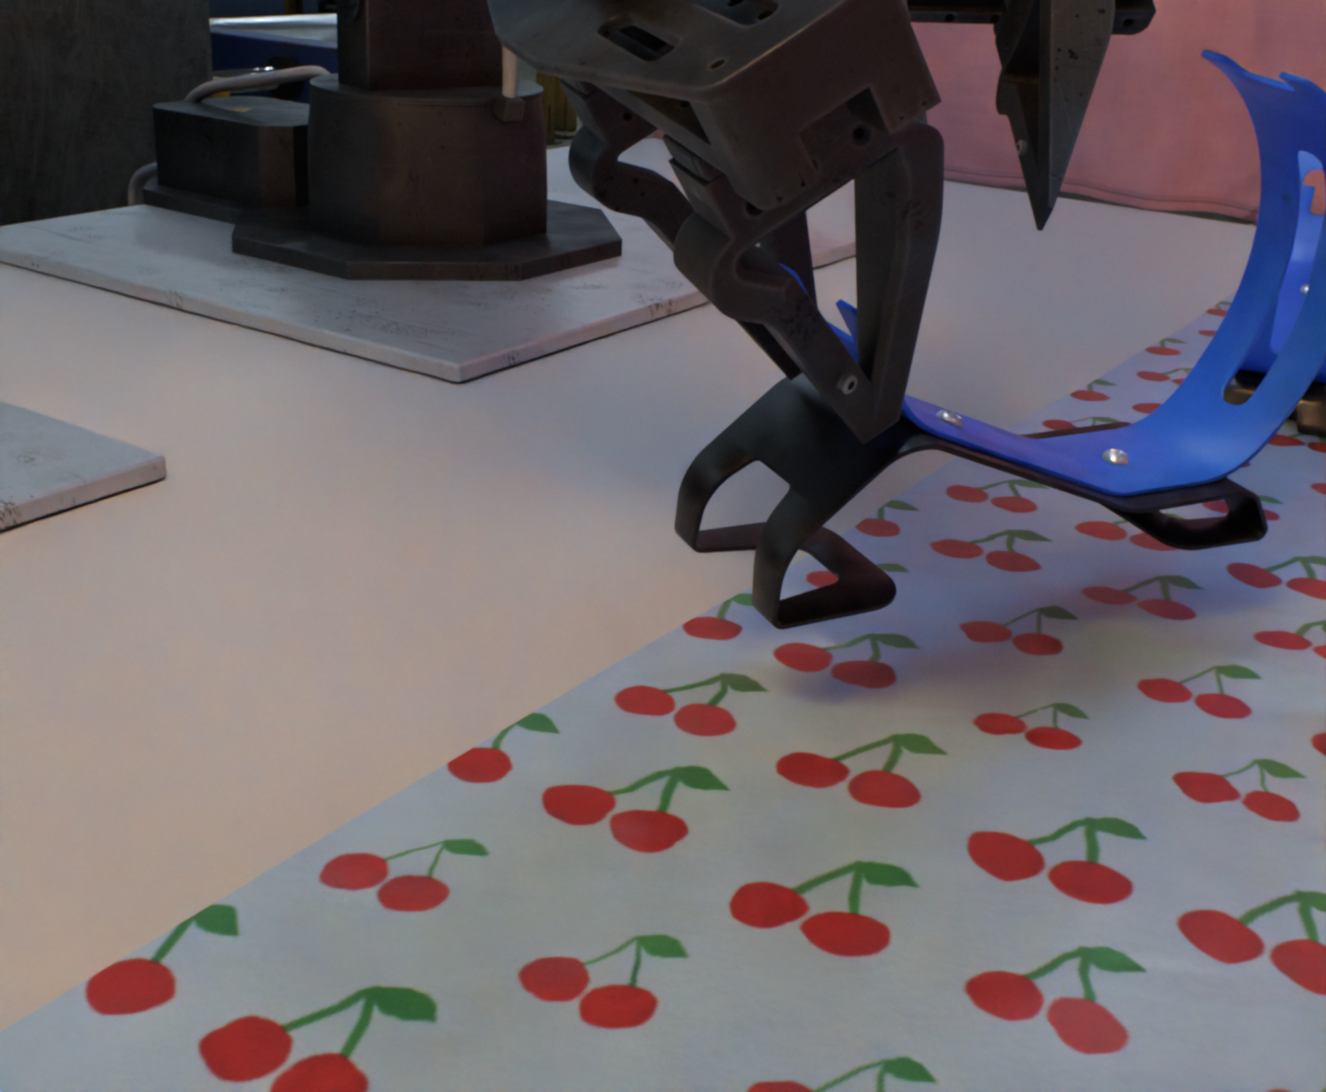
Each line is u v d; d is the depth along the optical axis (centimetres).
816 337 32.0
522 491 53.1
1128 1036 28.4
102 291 75.7
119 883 31.6
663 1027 28.0
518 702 39.4
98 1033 27.4
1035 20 47.7
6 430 54.0
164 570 45.9
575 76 28.7
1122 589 47.1
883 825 34.5
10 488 49.0
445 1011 28.3
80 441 53.3
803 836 34.1
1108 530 51.9
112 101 209.8
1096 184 112.6
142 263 77.7
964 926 31.3
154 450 55.3
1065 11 45.4
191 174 90.3
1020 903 32.1
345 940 30.1
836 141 29.2
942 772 36.7
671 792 35.6
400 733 37.7
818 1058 27.5
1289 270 71.1
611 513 51.6
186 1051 27.1
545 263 78.9
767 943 30.4
